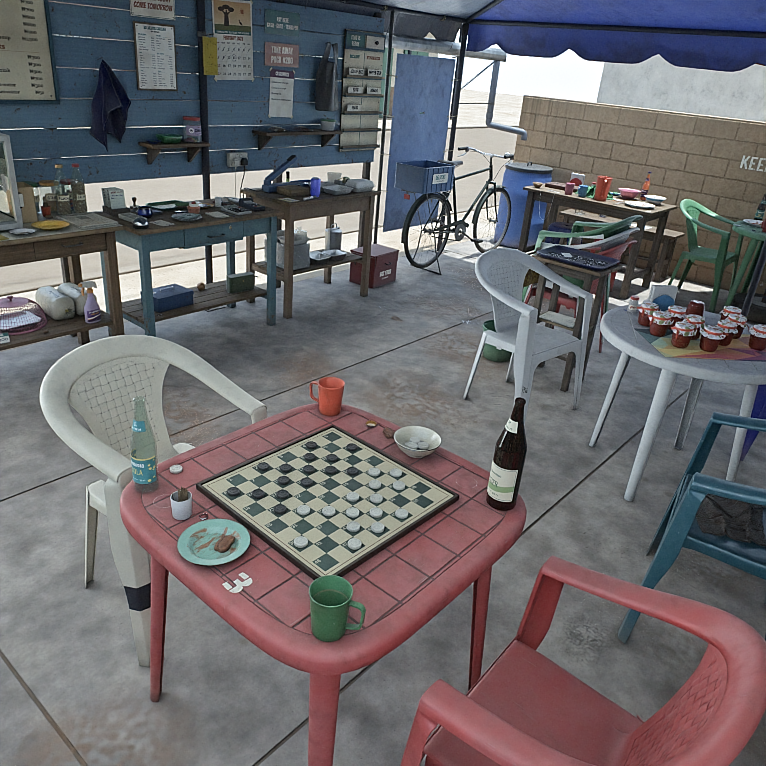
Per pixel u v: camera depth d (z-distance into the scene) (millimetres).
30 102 3391
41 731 1767
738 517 2174
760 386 3241
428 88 5669
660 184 6311
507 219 6759
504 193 6530
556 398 3835
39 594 2195
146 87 3832
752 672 1121
